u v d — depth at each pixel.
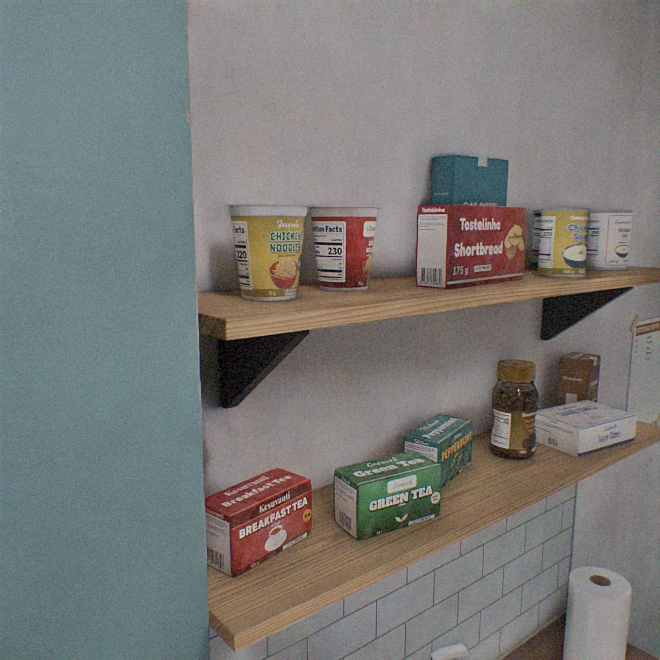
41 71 0.336
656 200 1.547
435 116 1.006
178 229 0.399
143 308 0.392
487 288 0.823
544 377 1.327
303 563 0.742
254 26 0.778
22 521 0.363
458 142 1.050
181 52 0.384
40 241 0.348
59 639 0.387
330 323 0.635
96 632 0.402
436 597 1.174
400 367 1.036
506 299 0.824
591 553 1.588
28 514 0.364
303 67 0.833
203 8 0.733
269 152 0.817
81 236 0.362
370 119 0.920
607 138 1.356
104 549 0.397
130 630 0.417
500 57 1.089
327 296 0.730
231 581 0.705
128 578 0.411
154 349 0.400
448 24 0.996
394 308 0.692
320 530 0.822
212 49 0.747
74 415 0.373
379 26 0.906
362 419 0.996
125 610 0.413
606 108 1.337
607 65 1.315
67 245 0.357
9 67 0.327
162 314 0.400
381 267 0.976
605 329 1.471
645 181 1.496
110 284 0.376
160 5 0.372
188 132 0.395
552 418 1.124
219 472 0.837
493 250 0.871
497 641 1.337
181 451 0.423
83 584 0.392
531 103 1.165
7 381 0.347
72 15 0.342
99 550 0.395
